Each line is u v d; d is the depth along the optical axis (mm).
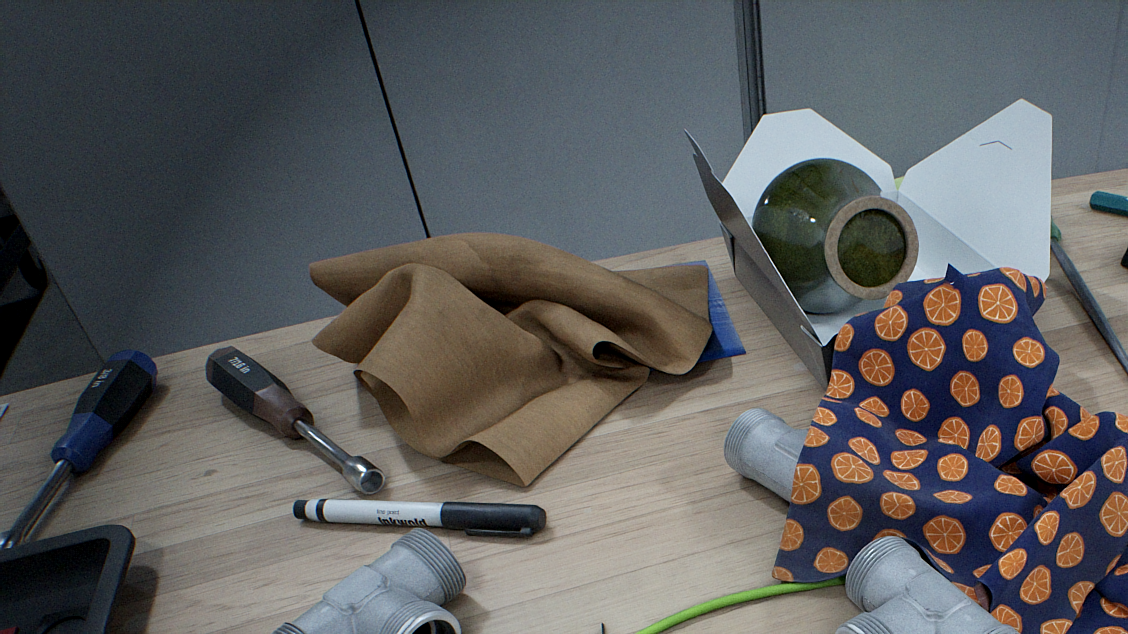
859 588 396
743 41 1944
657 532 458
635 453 505
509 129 1852
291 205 1777
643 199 2063
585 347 514
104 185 1612
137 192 1644
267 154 1699
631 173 2013
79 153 1561
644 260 679
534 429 493
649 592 428
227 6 1516
